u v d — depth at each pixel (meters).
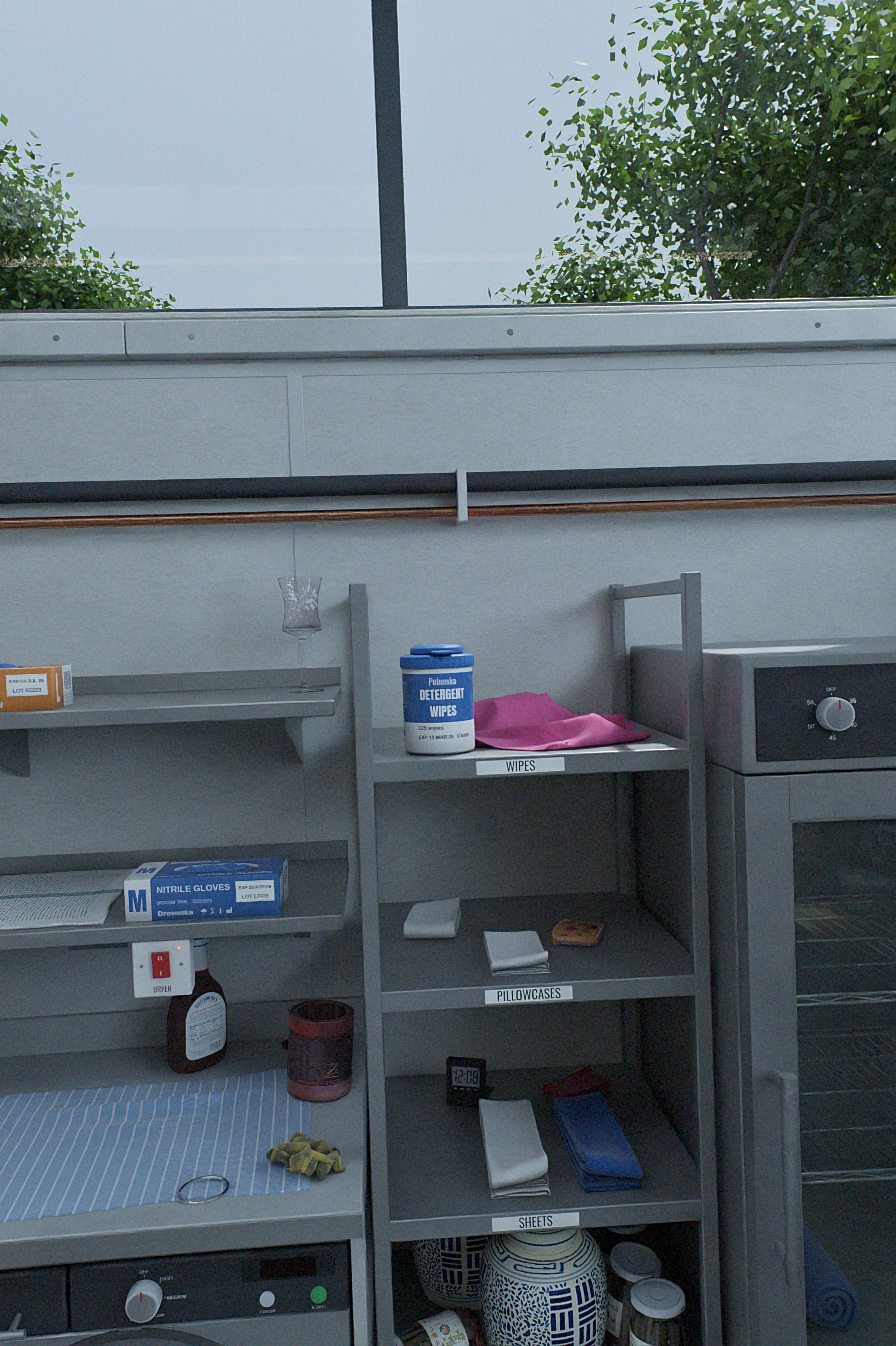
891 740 1.455
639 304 2.141
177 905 1.648
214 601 2.004
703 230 9.841
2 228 13.410
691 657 1.558
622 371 2.036
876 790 1.458
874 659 1.451
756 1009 1.461
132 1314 1.429
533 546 2.041
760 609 2.077
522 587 2.043
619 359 2.033
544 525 2.040
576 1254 1.701
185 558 1.997
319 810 2.035
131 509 1.986
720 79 9.374
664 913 1.872
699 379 2.047
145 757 2.009
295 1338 1.475
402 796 2.046
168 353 1.938
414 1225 1.571
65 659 1.991
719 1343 1.609
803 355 2.057
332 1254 1.469
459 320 1.969
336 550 2.015
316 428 2.002
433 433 2.017
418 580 2.029
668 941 1.745
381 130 2.091
